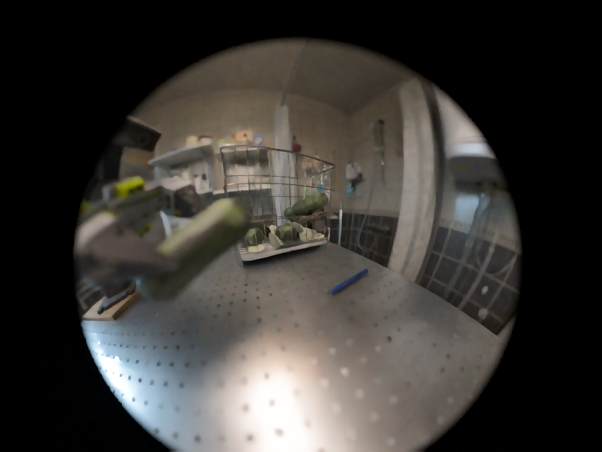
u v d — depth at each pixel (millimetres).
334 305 168
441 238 471
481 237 214
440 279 505
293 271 274
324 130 766
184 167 507
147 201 58
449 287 439
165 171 450
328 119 711
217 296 190
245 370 85
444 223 430
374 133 586
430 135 198
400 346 90
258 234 315
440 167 301
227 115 470
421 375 54
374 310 148
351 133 834
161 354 72
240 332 127
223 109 426
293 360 98
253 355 101
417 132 251
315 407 56
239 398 60
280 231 341
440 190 359
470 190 207
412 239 530
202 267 87
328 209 1161
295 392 69
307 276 251
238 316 151
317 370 87
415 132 269
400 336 102
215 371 78
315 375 83
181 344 94
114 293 103
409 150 347
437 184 361
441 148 240
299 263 314
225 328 130
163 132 304
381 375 70
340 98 504
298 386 74
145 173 626
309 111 634
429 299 141
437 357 60
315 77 303
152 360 59
